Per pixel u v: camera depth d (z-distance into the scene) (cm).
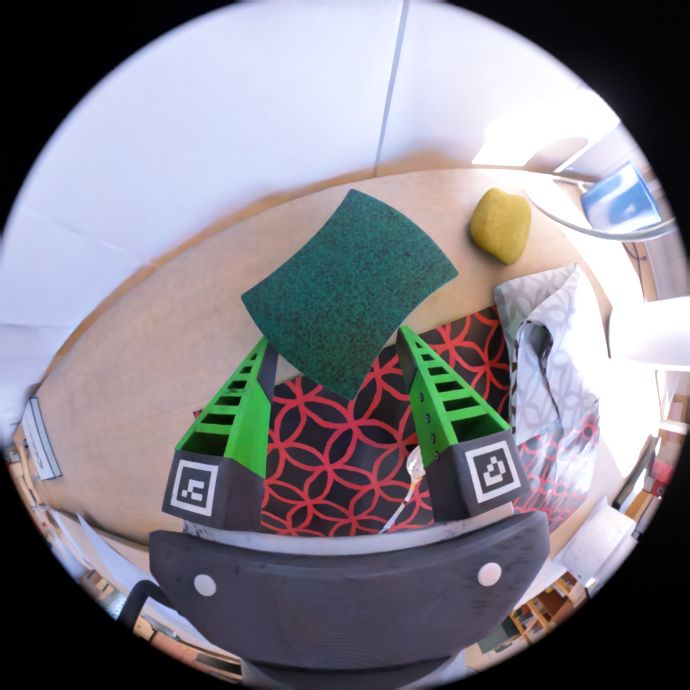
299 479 11.8
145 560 10.2
